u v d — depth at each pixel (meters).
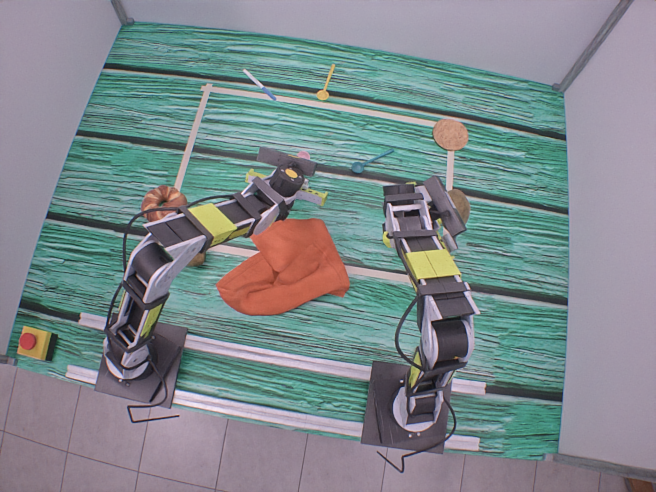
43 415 1.687
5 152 0.967
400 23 1.248
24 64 0.966
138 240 1.169
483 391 1.058
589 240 1.099
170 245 0.719
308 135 1.273
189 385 1.069
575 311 1.112
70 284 1.127
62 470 1.627
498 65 1.331
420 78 1.345
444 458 1.705
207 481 1.650
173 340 1.063
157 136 1.258
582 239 1.136
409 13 1.207
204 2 1.274
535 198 1.244
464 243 1.197
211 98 1.299
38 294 1.116
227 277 1.146
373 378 1.055
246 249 1.172
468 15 1.172
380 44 1.343
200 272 1.150
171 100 1.294
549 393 1.089
